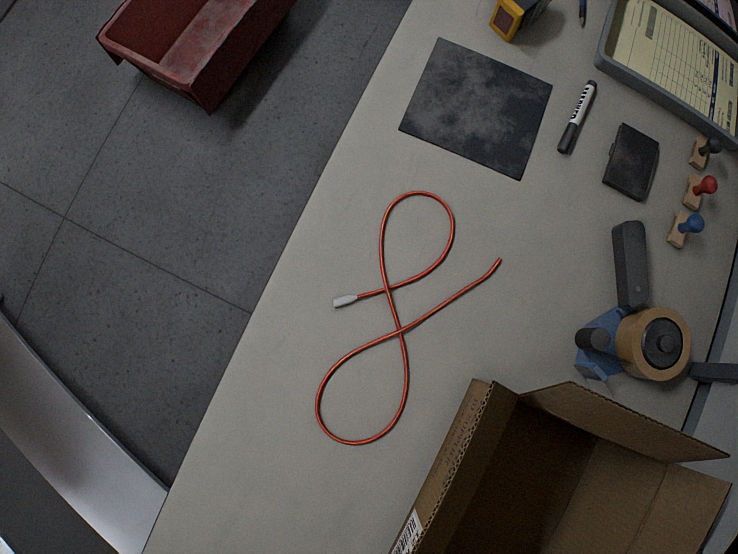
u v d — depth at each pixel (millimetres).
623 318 678
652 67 727
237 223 1602
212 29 1697
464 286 690
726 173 715
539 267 694
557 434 657
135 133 1647
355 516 648
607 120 725
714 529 454
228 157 1633
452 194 708
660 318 632
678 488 443
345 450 660
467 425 593
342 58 1681
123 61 1688
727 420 547
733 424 530
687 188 701
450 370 675
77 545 861
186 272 1580
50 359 1541
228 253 1588
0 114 1667
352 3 1713
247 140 1640
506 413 467
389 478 655
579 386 393
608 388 669
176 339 1551
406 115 722
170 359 1543
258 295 1570
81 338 1551
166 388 1530
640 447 467
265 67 1678
